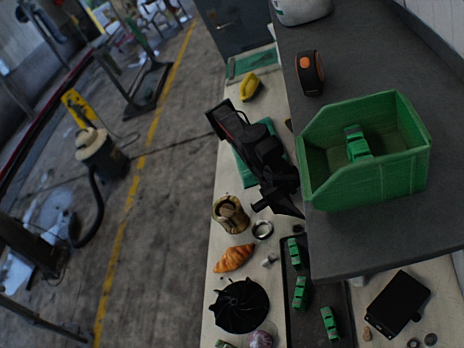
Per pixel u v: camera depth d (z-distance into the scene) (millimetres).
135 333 1802
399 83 443
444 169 318
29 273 2677
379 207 330
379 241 304
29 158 4811
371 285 643
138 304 1950
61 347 1921
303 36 667
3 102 6692
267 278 770
